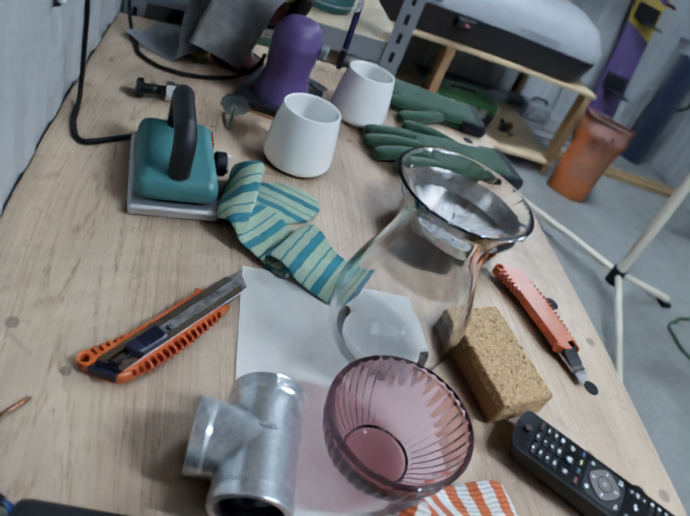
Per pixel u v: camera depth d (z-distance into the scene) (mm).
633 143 3973
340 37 984
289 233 574
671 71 3672
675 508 469
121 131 614
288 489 326
